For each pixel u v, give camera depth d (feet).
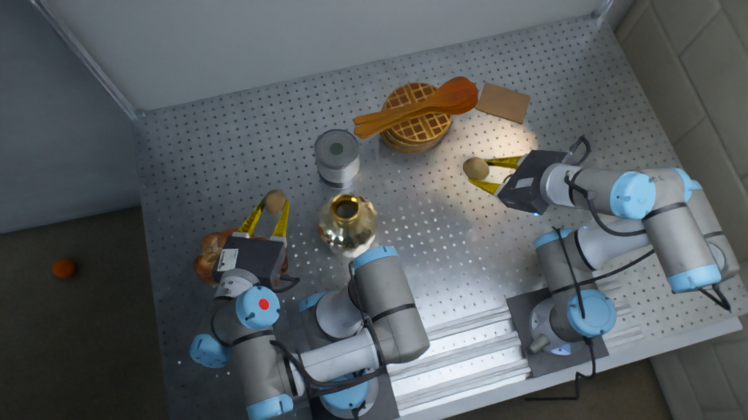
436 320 3.941
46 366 6.474
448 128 4.255
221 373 3.779
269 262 2.967
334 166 3.920
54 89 4.689
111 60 3.839
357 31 4.278
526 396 6.472
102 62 3.834
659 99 5.396
